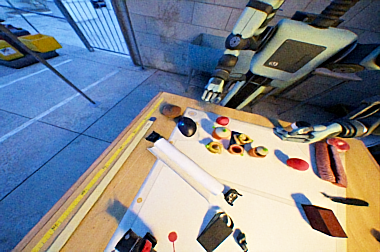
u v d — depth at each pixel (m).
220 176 0.410
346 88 1.581
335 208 0.381
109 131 1.284
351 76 1.019
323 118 1.778
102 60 2.239
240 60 1.132
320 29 0.378
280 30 0.405
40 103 1.437
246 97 0.895
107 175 0.374
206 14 1.280
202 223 0.326
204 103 0.649
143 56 2.052
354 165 0.491
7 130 1.180
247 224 0.334
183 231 0.312
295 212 0.364
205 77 1.900
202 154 0.456
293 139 0.275
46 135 1.186
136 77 1.989
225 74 0.373
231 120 0.586
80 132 1.243
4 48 1.655
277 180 0.420
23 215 0.807
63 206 0.321
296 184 0.418
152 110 0.577
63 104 1.462
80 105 1.479
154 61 2.085
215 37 1.402
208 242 0.298
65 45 2.486
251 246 0.306
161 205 0.342
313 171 0.456
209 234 0.303
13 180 0.925
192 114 0.586
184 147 0.467
